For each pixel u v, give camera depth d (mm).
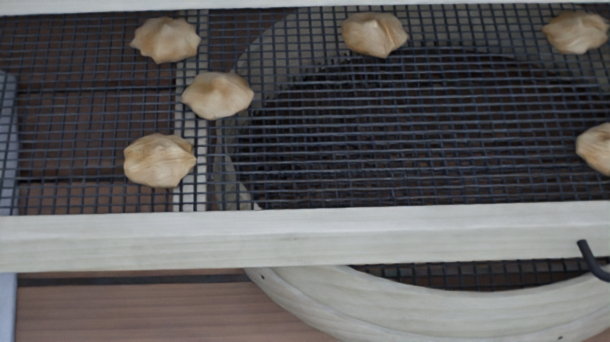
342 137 944
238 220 646
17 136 930
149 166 688
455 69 757
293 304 822
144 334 822
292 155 709
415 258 663
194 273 871
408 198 687
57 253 649
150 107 966
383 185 911
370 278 758
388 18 770
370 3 512
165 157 689
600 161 691
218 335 822
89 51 1010
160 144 694
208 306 838
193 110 723
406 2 512
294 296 813
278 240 645
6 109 937
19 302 839
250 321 829
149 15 792
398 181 897
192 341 818
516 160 937
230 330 825
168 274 871
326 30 959
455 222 645
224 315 833
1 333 818
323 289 791
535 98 973
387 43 758
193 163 696
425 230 643
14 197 687
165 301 841
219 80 724
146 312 834
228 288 848
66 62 1001
